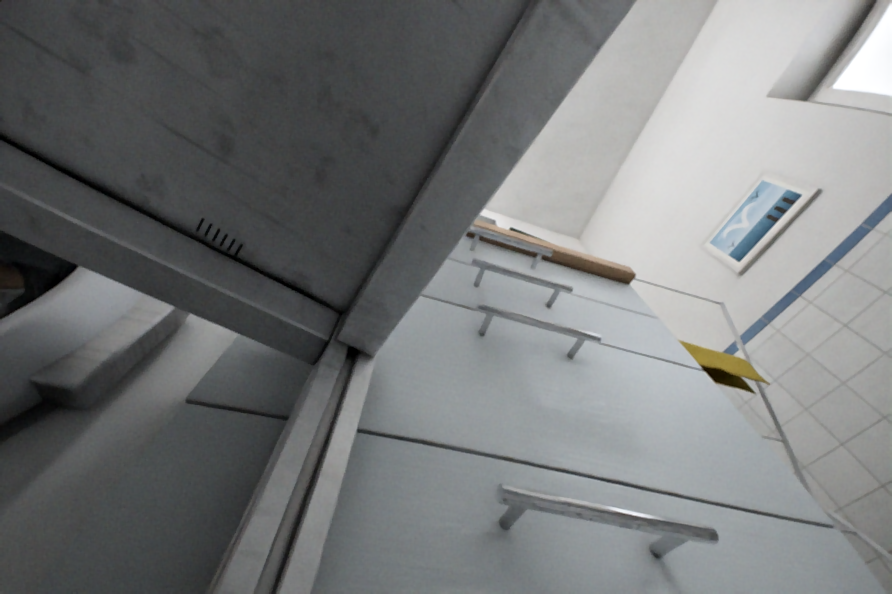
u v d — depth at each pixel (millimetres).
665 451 366
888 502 1085
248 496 215
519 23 176
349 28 187
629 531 280
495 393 352
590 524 273
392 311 249
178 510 200
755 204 1736
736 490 355
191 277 234
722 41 2252
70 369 251
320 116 210
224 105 208
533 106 174
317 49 192
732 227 1820
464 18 184
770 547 313
